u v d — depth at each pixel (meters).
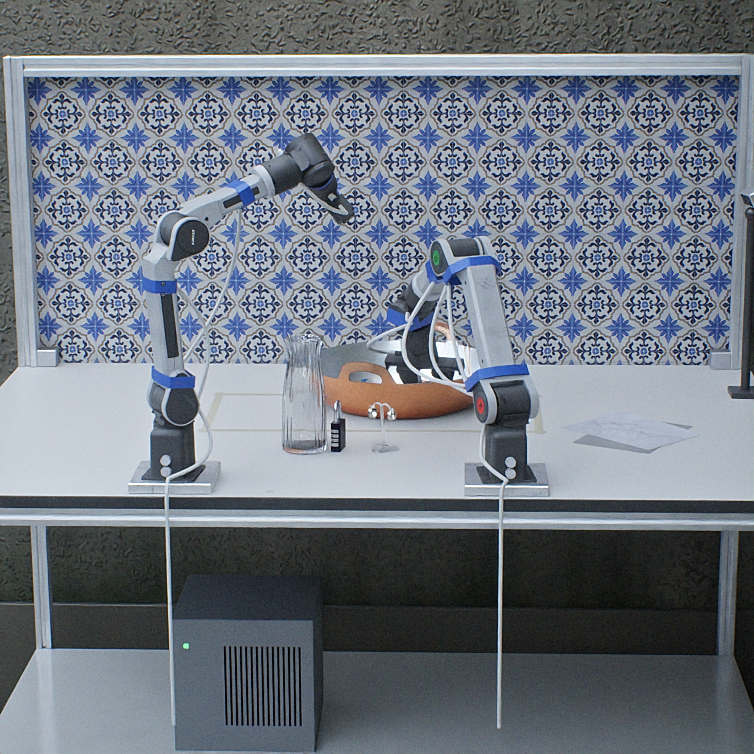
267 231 4.154
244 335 4.209
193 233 3.257
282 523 3.325
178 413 3.315
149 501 3.316
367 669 4.223
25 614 4.510
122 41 4.204
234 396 3.954
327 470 3.452
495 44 4.167
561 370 4.146
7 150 4.272
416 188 4.118
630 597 4.443
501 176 4.104
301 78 4.075
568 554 4.427
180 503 3.314
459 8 4.153
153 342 3.329
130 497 3.315
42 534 4.290
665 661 4.255
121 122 4.113
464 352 4.004
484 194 4.115
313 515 3.320
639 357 4.182
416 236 4.142
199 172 4.130
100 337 4.224
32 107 4.113
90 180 4.145
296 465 3.483
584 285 4.151
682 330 4.164
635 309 4.158
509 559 4.436
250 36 4.189
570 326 4.173
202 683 3.798
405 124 4.087
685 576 4.425
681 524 3.294
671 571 4.424
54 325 4.222
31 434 3.691
